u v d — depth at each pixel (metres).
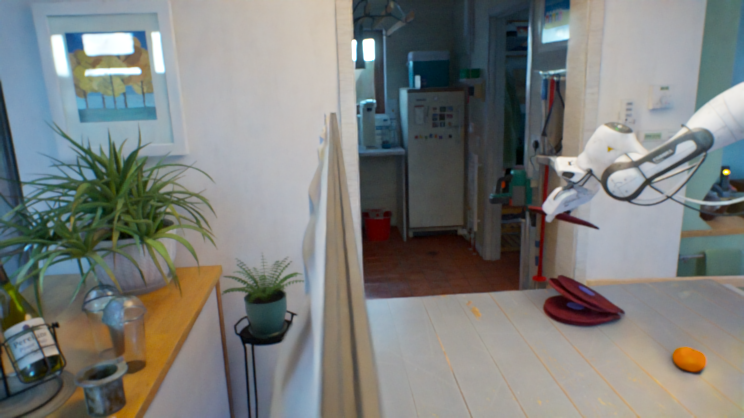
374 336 1.521
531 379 1.281
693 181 2.201
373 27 4.002
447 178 5.099
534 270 3.476
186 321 1.553
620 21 1.938
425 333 1.529
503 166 4.548
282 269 1.870
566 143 2.150
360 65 3.752
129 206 1.562
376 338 1.509
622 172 1.267
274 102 1.905
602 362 1.345
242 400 2.181
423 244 5.108
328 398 0.169
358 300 0.242
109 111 1.844
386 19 5.262
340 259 0.312
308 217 2.018
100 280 1.761
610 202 2.106
